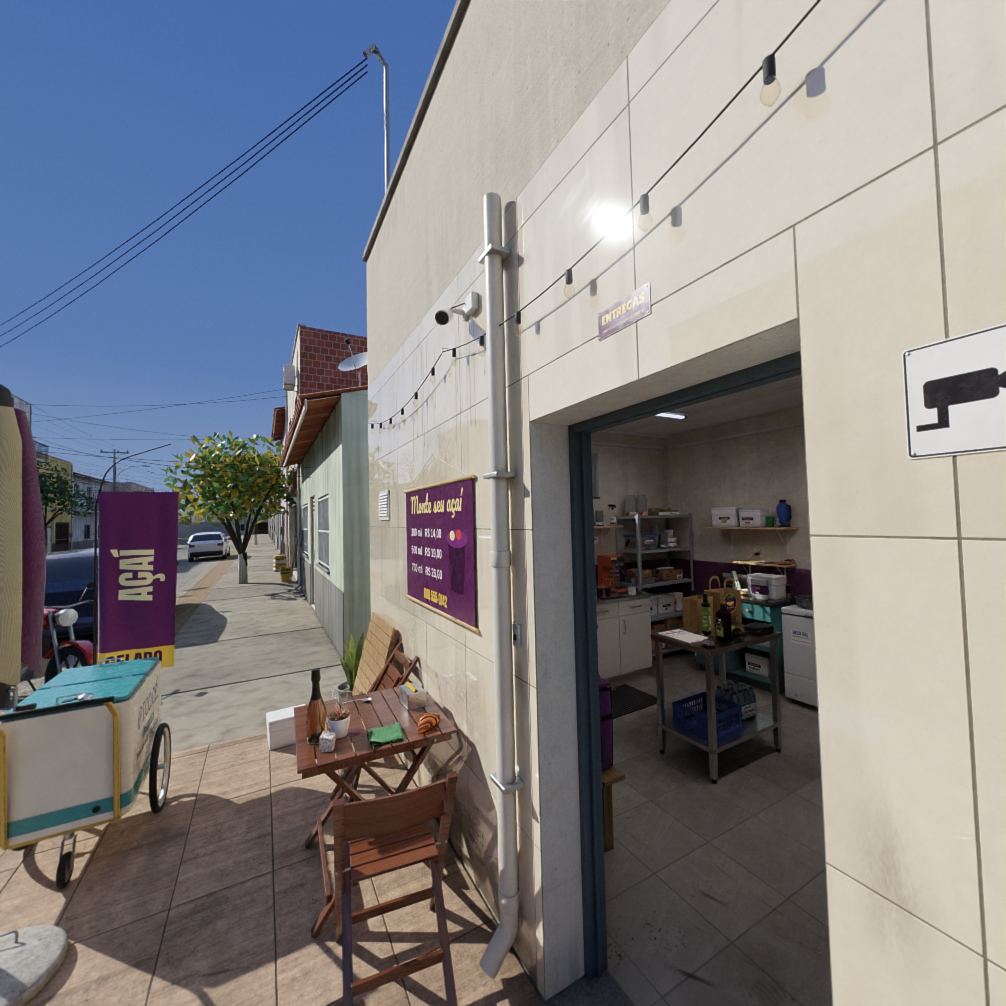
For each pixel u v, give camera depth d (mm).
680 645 3006
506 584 1713
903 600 688
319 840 2223
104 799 2204
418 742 2023
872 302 722
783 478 4594
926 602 665
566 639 1691
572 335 1419
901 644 691
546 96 1549
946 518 645
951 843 642
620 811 2578
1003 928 597
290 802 2738
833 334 771
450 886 2081
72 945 1833
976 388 615
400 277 3187
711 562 5335
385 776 2991
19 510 1697
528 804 1668
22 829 2061
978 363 614
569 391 1434
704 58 993
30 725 2091
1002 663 596
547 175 1539
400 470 3197
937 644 654
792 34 828
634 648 4653
